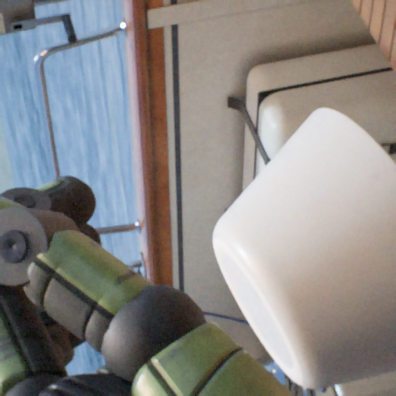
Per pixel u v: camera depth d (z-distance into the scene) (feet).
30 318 0.714
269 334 2.240
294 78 8.486
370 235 1.989
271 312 2.053
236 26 8.439
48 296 0.676
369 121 8.307
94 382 0.652
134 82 8.584
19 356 0.678
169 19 8.156
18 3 7.643
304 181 2.086
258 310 2.207
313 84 8.425
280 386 0.637
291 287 2.018
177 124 9.090
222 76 8.815
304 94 8.350
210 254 10.621
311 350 2.043
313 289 2.009
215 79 8.818
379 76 8.498
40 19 7.665
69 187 0.865
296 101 8.293
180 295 0.665
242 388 0.617
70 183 0.871
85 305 0.663
